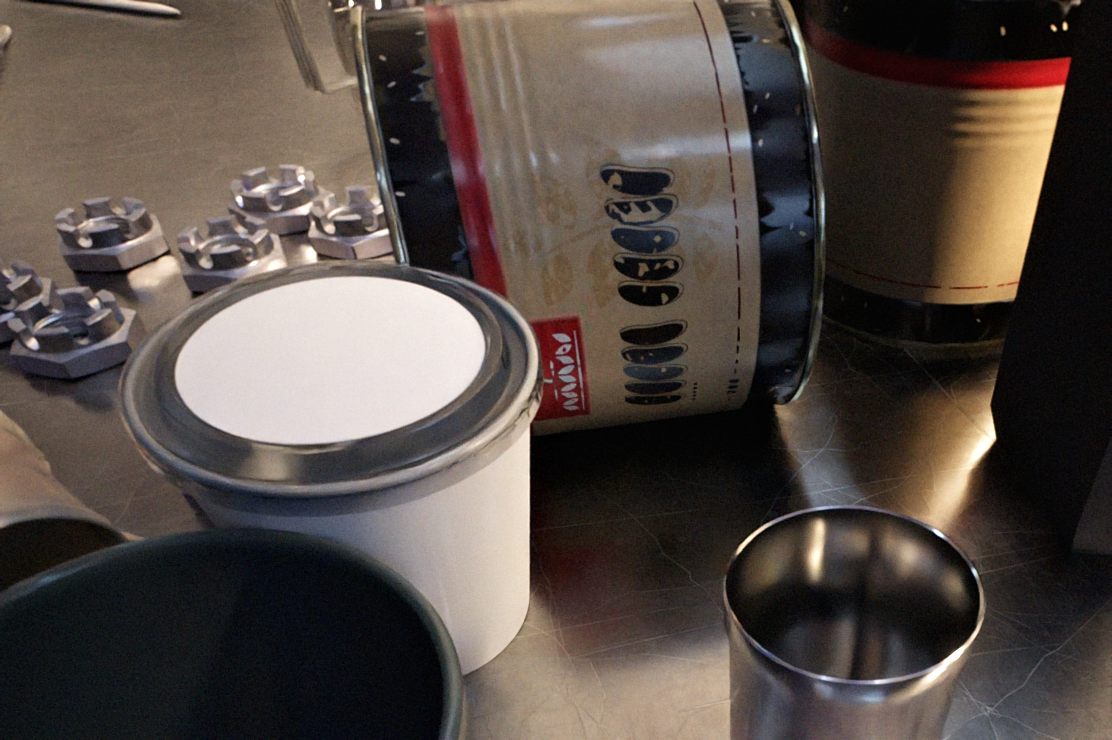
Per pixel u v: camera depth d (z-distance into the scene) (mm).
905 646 240
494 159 249
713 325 284
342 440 199
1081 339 273
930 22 304
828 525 220
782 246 272
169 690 221
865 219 361
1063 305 280
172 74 627
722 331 286
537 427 314
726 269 272
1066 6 298
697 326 283
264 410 204
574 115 251
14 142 549
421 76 246
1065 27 303
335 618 217
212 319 224
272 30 691
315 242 447
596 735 259
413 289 237
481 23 255
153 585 208
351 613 214
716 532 315
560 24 257
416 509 209
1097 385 269
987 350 390
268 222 460
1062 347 284
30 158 533
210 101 593
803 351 301
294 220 463
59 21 710
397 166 245
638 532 315
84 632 205
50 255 453
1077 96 255
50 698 204
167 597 211
